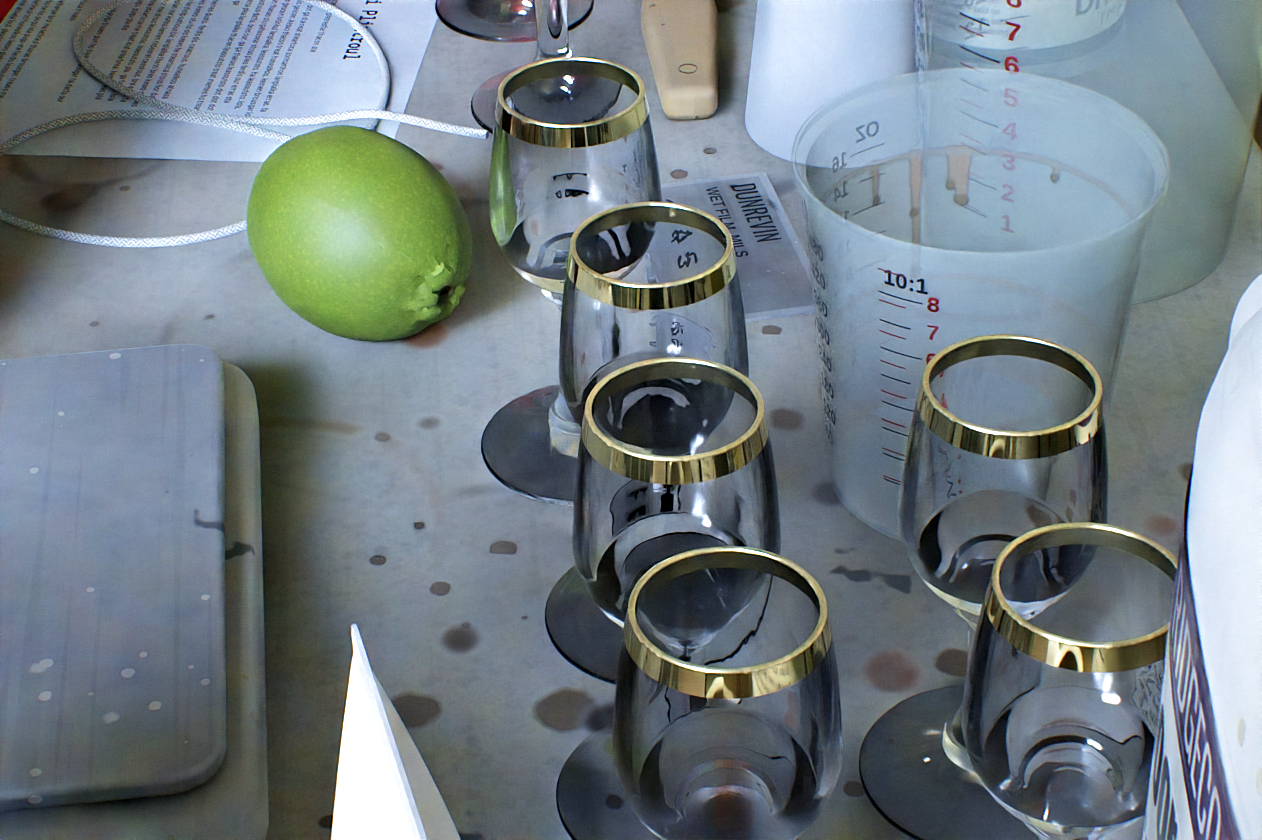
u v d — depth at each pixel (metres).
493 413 0.740
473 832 0.601
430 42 0.931
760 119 0.855
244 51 0.928
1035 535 0.506
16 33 0.944
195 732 0.580
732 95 0.892
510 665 0.649
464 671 0.648
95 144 0.874
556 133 0.647
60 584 0.624
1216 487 0.375
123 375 0.698
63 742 0.578
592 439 0.539
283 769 0.620
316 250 0.734
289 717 0.635
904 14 0.830
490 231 0.822
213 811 0.572
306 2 0.959
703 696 0.477
